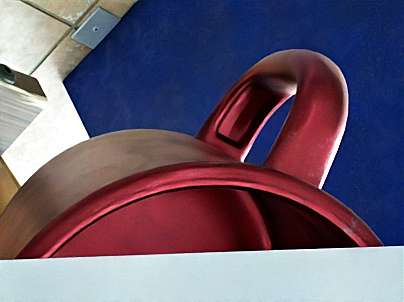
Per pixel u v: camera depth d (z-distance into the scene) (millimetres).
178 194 291
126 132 278
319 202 217
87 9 1571
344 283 149
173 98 1492
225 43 1462
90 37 1602
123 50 1581
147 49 1551
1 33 1538
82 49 1618
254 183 213
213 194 293
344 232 220
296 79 239
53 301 148
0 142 782
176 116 1479
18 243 239
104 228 288
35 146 1720
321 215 218
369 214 1251
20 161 1730
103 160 252
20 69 1598
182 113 1474
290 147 228
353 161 1285
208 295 147
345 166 1290
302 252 159
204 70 1472
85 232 287
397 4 1310
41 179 266
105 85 1583
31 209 251
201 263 157
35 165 1750
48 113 1682
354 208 1266
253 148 1382
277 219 291
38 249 207
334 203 218
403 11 1302
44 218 236
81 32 1589
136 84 1544
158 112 1502
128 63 1567
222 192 294
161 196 290
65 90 1662
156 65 1531
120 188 209
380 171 1258
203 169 211
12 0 1505
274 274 152
